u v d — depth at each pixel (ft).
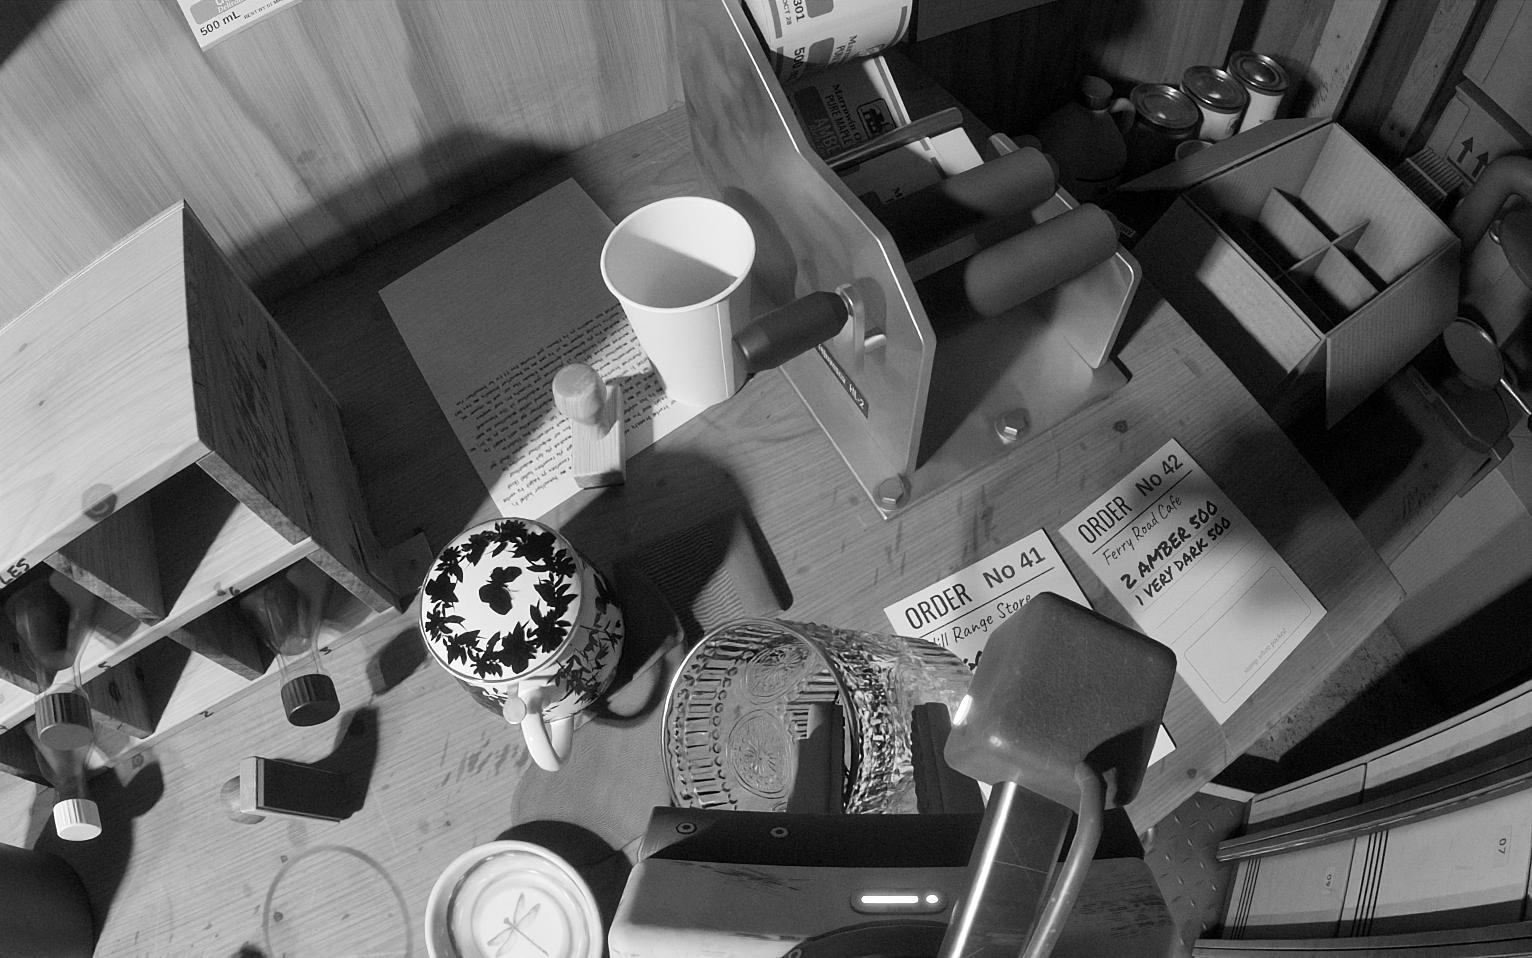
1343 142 2.319
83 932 1.246
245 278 1.960
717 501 1.671
